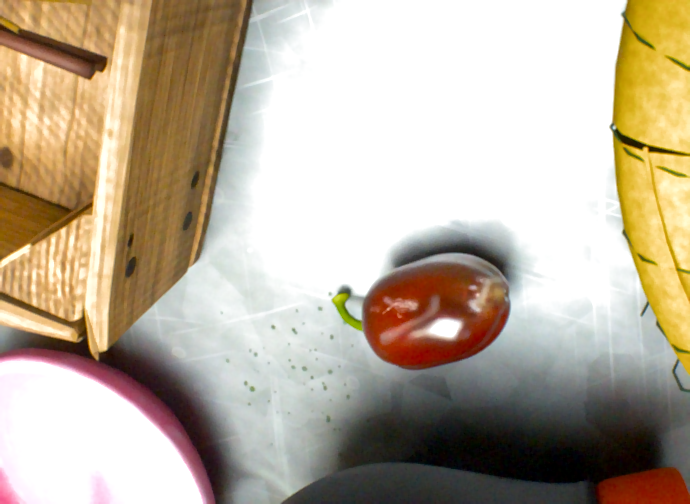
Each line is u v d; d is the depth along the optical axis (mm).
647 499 244
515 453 315
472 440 318
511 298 291
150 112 228
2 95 302
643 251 232
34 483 383
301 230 302
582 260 278
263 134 291
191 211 288
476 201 280
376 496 255
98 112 294
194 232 298
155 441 320
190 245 299
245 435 346
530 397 304
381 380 318
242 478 356
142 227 251
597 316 285
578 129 262
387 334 269
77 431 361
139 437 351
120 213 232
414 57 267
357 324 295
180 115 249
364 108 278
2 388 357
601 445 304
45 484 382
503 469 320
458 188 280
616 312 282
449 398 313
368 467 281
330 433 334
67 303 250
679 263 223
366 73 273
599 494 260
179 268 296
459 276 263
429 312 261
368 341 276
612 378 292
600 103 257
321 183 292
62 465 373
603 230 272
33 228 295
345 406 327
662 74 206
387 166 284
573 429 305
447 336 261
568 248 278
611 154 262
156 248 268
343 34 270
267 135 291
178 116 248
